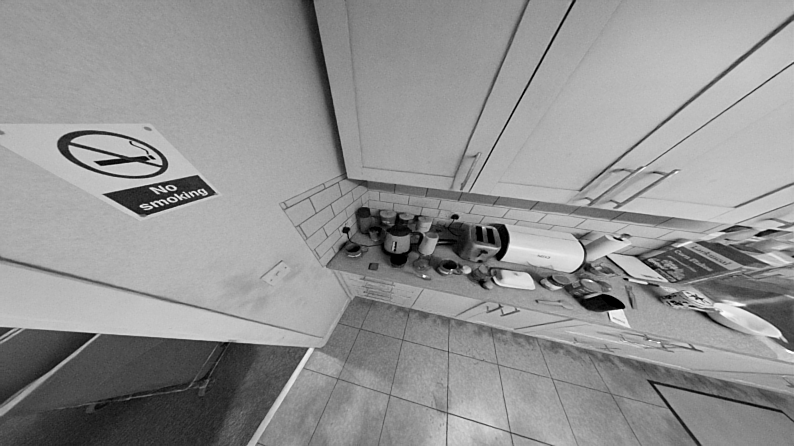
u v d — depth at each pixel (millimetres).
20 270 175
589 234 991
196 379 889
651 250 986
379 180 670
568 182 525
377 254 931
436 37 352
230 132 320
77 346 661
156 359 720
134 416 851
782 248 865
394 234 807
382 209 1211
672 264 874
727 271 727
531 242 887
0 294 170
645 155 426
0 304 172
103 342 577
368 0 333
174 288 310
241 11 285
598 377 1088
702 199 482
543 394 1004
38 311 192
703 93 330
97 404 850
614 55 322
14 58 153
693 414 961
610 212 855
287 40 367
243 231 400
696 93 336
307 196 568
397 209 1177
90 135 195
